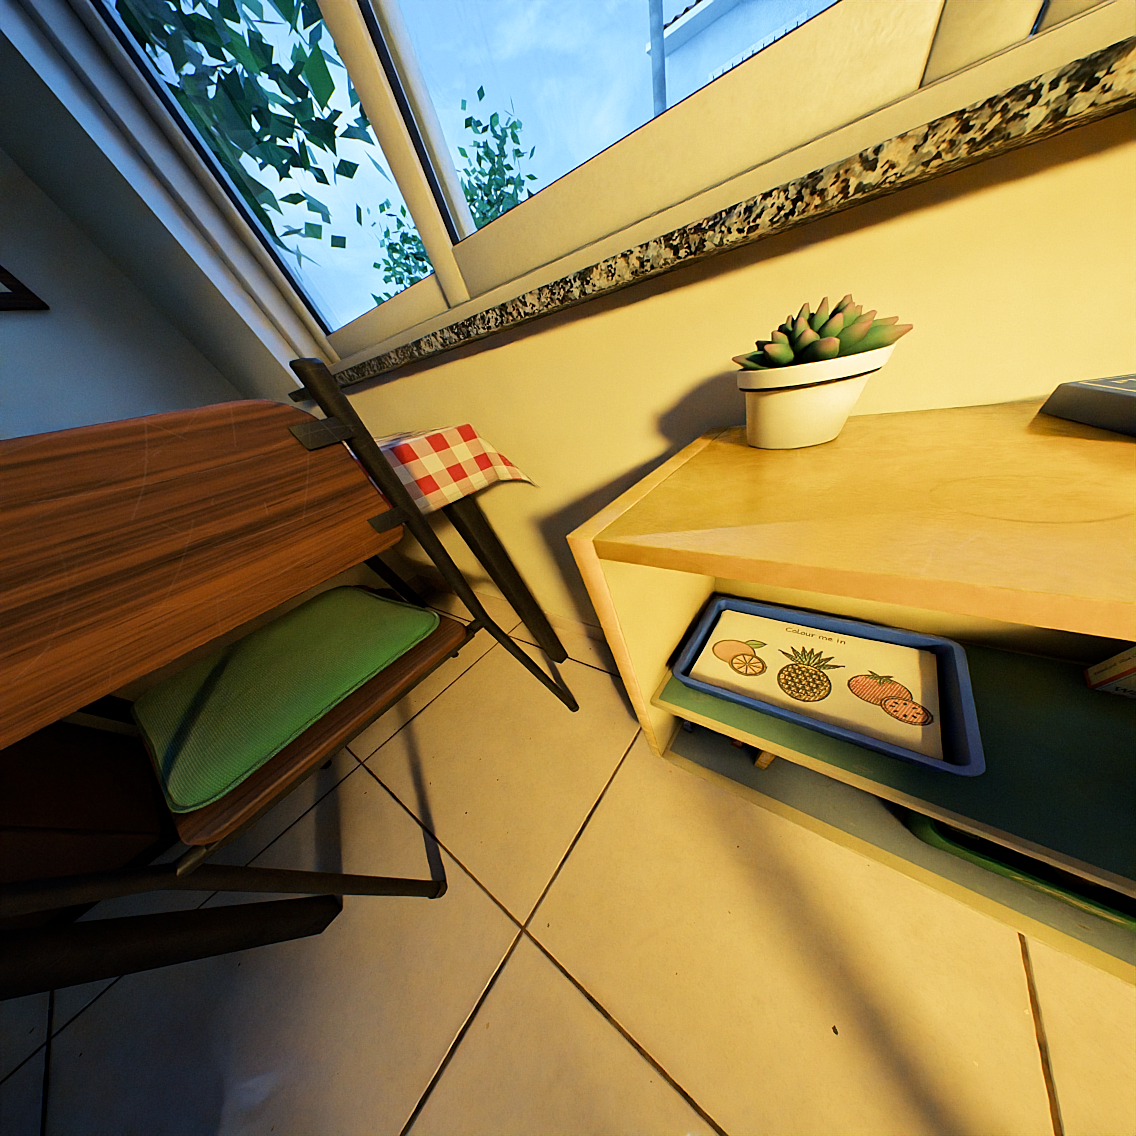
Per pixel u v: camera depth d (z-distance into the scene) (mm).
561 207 296
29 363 609
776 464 216
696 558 150
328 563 291
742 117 218
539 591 889
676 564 160
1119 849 223
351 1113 382
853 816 456
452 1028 419
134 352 691
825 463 201
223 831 303
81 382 654
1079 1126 302
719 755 555
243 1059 431
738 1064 360
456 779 687
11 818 499
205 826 305
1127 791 246
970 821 249
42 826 515
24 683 183
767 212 199
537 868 537
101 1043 469
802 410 210
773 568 134
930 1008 365
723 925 446
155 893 619
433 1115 371
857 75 190
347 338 595
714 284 257
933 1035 352
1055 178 167
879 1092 332
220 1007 476
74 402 655
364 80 293
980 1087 325
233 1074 423
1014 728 293
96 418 679
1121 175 159
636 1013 401
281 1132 381
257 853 642
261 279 567
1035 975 369
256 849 649
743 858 498
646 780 614
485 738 753
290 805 711
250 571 247
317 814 683
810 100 203
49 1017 503
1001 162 170
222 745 342
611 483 467
